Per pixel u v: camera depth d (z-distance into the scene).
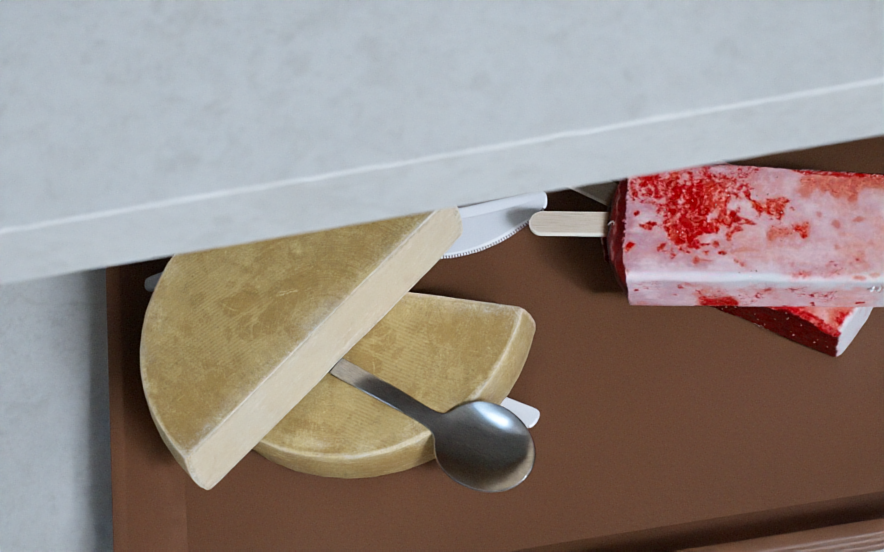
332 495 0.805
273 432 0.789
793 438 0.791
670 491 0.787
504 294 0.839
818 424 0.793
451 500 0.797
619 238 0.791
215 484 0.771
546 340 0.826
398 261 0.780
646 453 0.796
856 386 0.799
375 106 0.441
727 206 0.791
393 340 0.791
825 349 0.801
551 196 0.860
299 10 0.457
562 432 0.806
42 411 0.857
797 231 0.783
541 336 0.828
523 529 0.788
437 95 0.440
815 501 0.778
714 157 0.444
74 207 0.438
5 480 0.844
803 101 0.430
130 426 0.814
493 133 0.434
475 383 0.779
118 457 0.804
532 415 0.800
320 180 0.435
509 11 0.449
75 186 0.441
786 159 0.853
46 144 0.448
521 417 0.801
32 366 0.869
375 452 0.777
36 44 0.462
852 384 0.799
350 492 0.805
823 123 0.438
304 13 0.456
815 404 0.797
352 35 0.451
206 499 0.812
